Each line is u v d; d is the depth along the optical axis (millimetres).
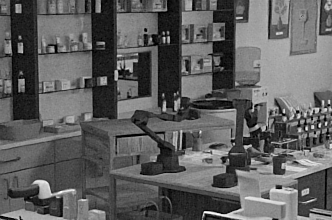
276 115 9271
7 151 6152
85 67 7332
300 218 3206
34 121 6497
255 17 9379
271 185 4536
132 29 7770
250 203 2914
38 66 6906
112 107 7295
